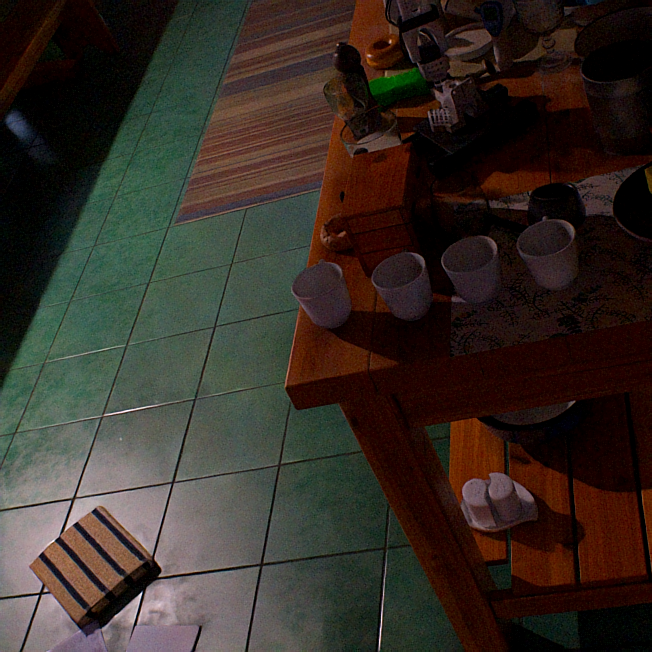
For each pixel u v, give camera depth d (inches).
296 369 65.11
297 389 64.20
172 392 126.60
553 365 64.05
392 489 72.69
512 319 61.42
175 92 188.74
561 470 86.87
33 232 169.08
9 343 147.50
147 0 228.63
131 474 118.49
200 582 103.35
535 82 79.48
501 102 76.29
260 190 153.09
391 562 96.98
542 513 84.44
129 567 106.19
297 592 98.28
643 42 67.91
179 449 118.70
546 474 87.12
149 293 144.13
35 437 129.70
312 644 93.49
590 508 83.15
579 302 60.47
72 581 107.94
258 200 151.23
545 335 59.51
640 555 78.53
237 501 109.60
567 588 79.36
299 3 197.56
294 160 155.90
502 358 60.74
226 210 152.51
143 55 206.85
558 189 65.50
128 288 146.91
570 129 73.38
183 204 158.11
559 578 79.57
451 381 62.45
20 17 192.99
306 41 184.34
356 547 99.69
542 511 84.58
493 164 73.61
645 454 85.04
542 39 83.69
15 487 124.03
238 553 104.35
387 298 62.91
